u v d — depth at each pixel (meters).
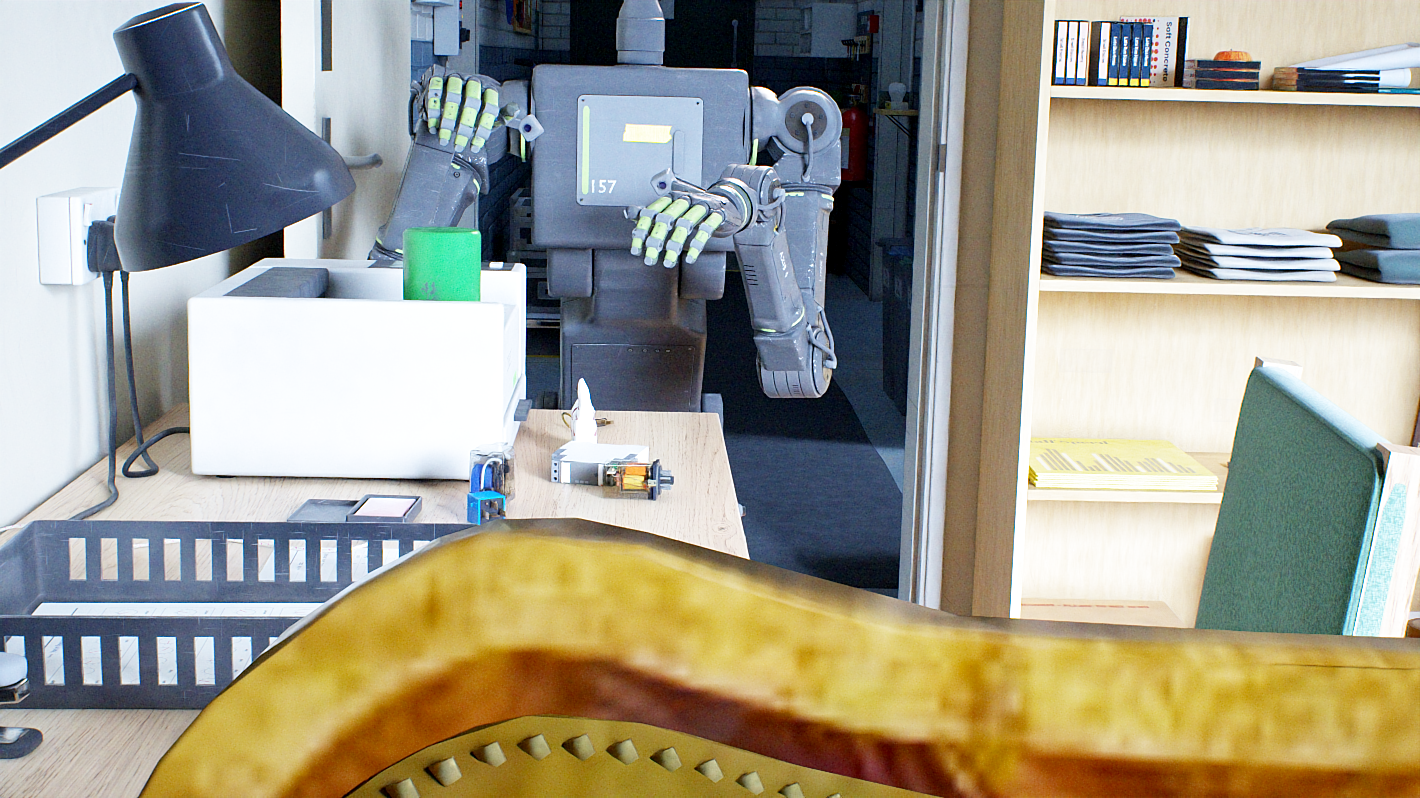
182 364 2.398
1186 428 3.563
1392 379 3.560
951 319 3.525
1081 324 3.520
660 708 0.477
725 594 0.480
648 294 2.568
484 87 2.077
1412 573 1.282
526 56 10.216
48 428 1.855
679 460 2.039
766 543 4.612
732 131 2.466
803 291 2.465
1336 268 3.199
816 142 2.479
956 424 3.574
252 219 0.990
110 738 1.179
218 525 1.462
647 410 2.828
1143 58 3.162
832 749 0.486
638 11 2.480
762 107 2.474
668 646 0.477
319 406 1.869
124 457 1.981
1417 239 3.175
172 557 1.599
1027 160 3.176
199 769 0.438
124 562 1.461
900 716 0.488
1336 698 0.486
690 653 0.478
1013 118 3.303
